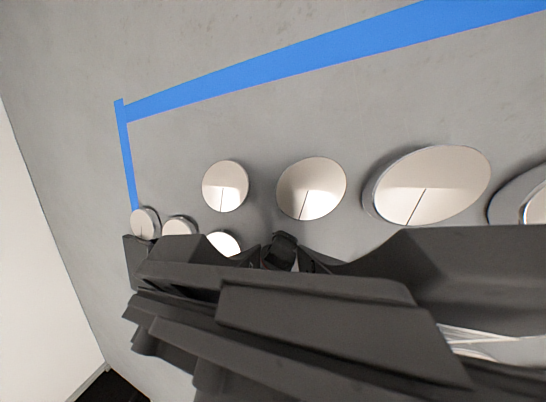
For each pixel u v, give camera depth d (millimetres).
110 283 329
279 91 106
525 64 64
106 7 138
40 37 187
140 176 189
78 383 512
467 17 67
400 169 82
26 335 372
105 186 227
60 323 440
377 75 84
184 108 138
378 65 83
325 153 106
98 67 164
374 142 94
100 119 188
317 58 92
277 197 116
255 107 115
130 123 170
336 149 103
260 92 111
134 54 142
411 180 82
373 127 92
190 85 129
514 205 71
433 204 81
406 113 84
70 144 232
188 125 142
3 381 343
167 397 420
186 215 178
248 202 142
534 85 65
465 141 78
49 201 335
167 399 427
